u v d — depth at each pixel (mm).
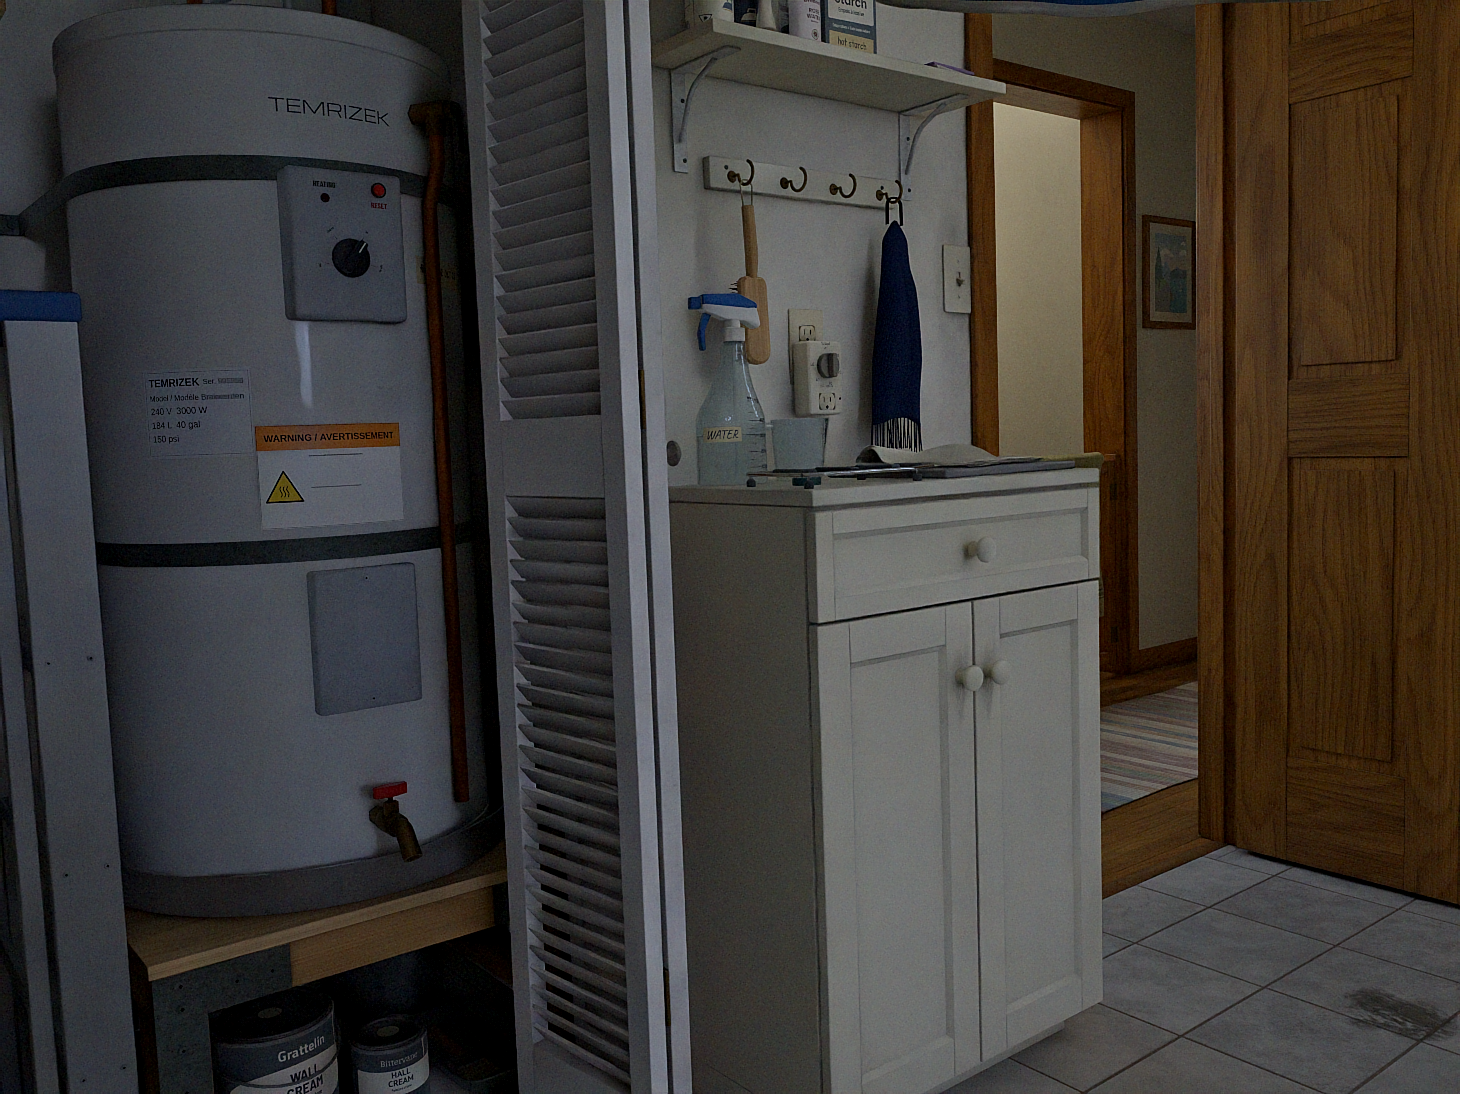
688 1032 1549
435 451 1832
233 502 1667
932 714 1664
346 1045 2012
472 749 1932
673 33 1739
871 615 1592
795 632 1547
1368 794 2519
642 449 1482
